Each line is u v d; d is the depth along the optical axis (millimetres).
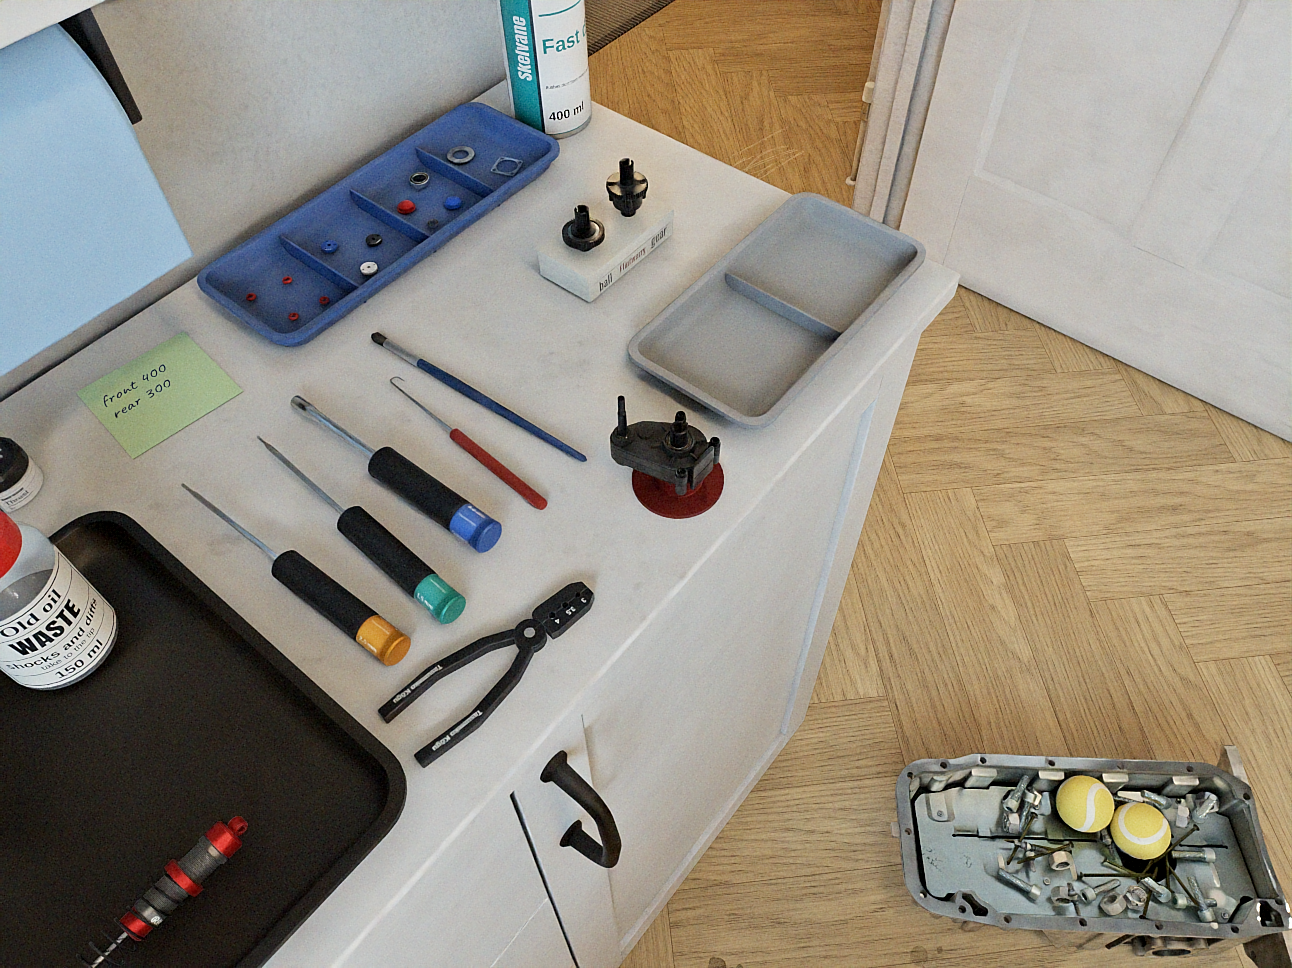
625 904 1001
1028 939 1210
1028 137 1621
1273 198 1433
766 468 575
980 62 1579
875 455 808
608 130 776
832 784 1328
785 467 576
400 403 608
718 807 1159
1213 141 1427
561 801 600
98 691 494
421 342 639
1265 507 1591
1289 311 1517
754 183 734
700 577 548
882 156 1866
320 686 496
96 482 574
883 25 1859
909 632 1463
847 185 2098
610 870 857
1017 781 1260
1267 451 1659
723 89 2319
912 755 1351
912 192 1831
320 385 617
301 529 553
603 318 650
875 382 636
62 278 487
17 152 442
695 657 711
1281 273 1496
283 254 686
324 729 476
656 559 538
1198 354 1666
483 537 529
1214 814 1233
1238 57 1335
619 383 616
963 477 1633
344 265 681
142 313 658
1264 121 1366
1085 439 1678
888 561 1537
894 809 1307
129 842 449
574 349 634
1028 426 1697
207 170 664
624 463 552
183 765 470
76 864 443
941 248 1872
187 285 674
